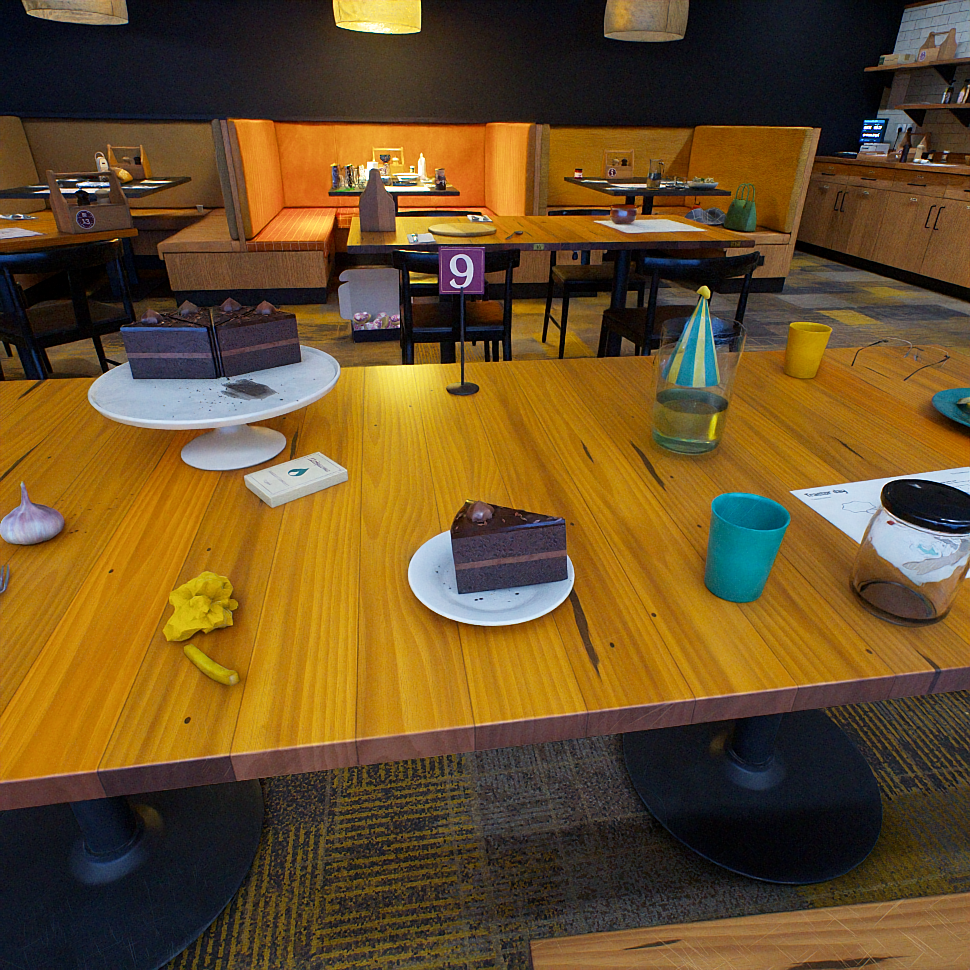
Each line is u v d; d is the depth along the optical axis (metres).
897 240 5.632
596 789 1.310
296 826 1.234
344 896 1.124
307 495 0.845
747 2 5.958
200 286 4.535
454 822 1.245
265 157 5.101
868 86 6.463
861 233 6.045
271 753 0.505
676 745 1.374
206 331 0.879
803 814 1.240
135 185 4.650
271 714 0.533
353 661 0.587
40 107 5.512
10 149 5.228
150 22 5.360
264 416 0.799
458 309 2.520
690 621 0.640
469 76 5.892
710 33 6.029
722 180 5.830
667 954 0.645
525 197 4.597
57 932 1.045
